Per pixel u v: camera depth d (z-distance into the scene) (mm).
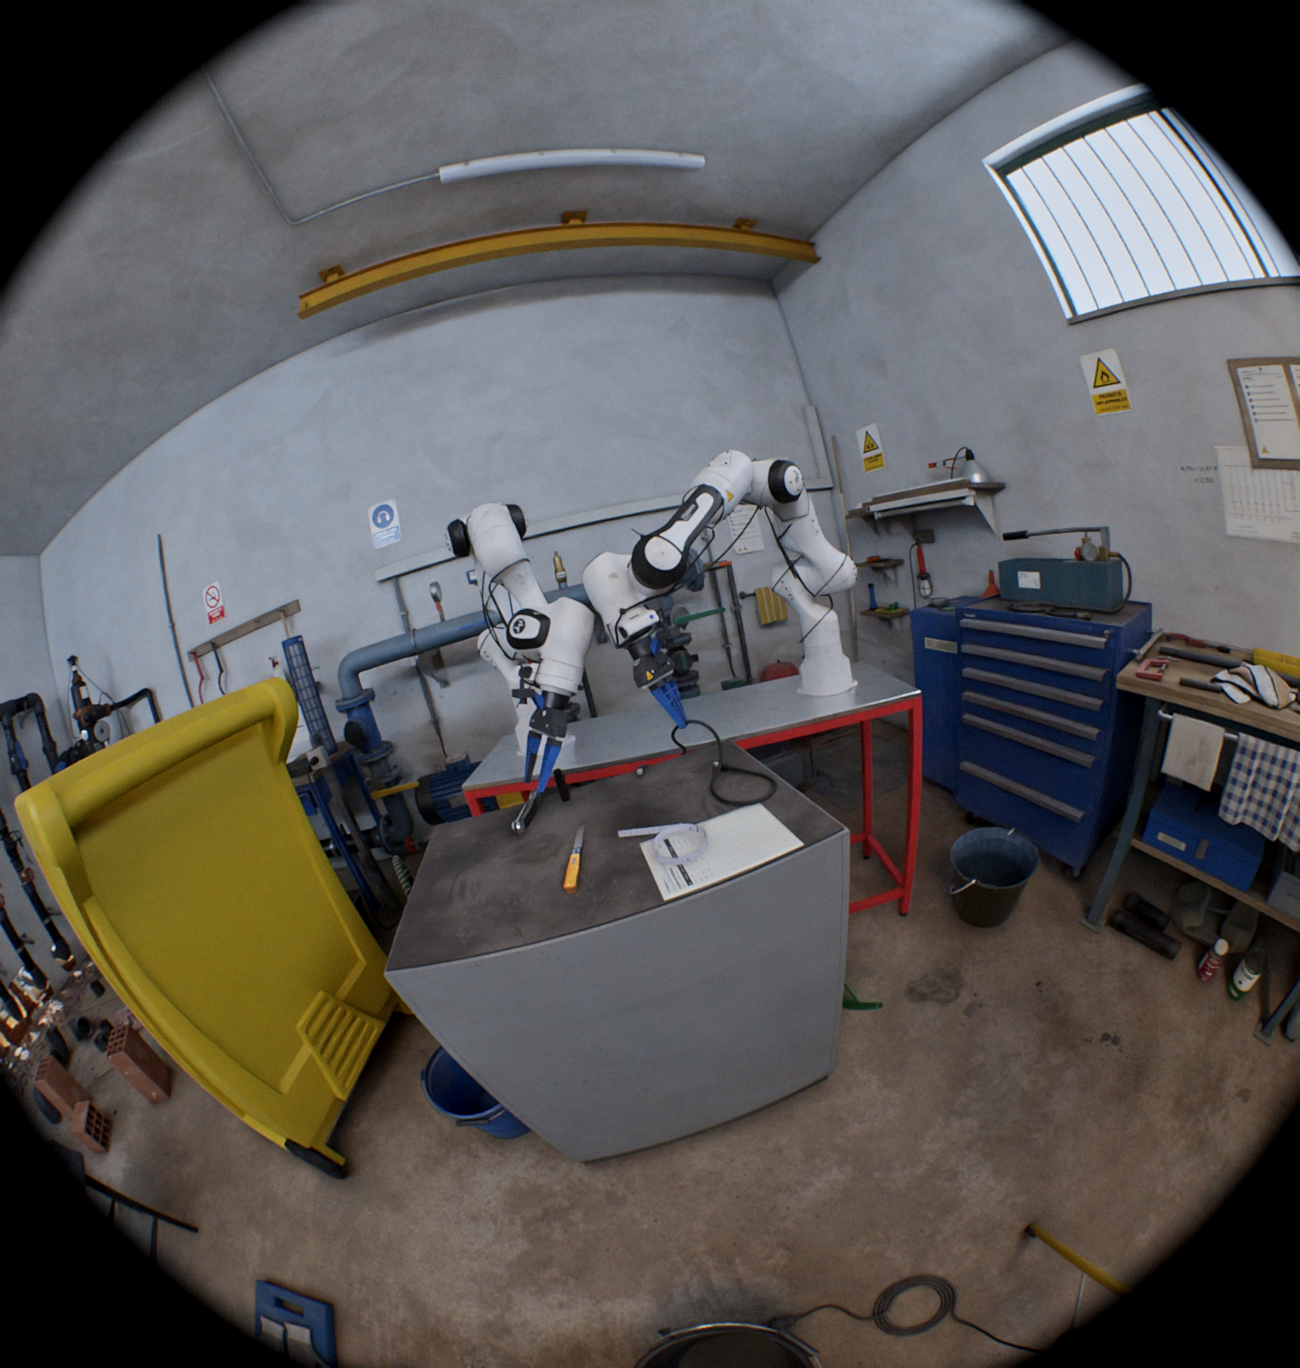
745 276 2209
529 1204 536
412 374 1889
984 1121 494
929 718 1857
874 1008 788
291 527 1871
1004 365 1169
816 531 1062
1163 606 861
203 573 1711
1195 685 513
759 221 1590
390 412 1908
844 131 779
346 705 1740
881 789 2078
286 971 737
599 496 2337
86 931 246
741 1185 564
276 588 1910
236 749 801
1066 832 1025
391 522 2051
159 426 1245
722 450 2461
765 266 2084
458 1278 271
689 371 2305
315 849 997
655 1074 605
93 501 1153
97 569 1302
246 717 766
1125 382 688
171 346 806
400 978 447
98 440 828
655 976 546
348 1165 526
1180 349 395
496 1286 273
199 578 1705
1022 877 1076
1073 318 739
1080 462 1040
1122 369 673
